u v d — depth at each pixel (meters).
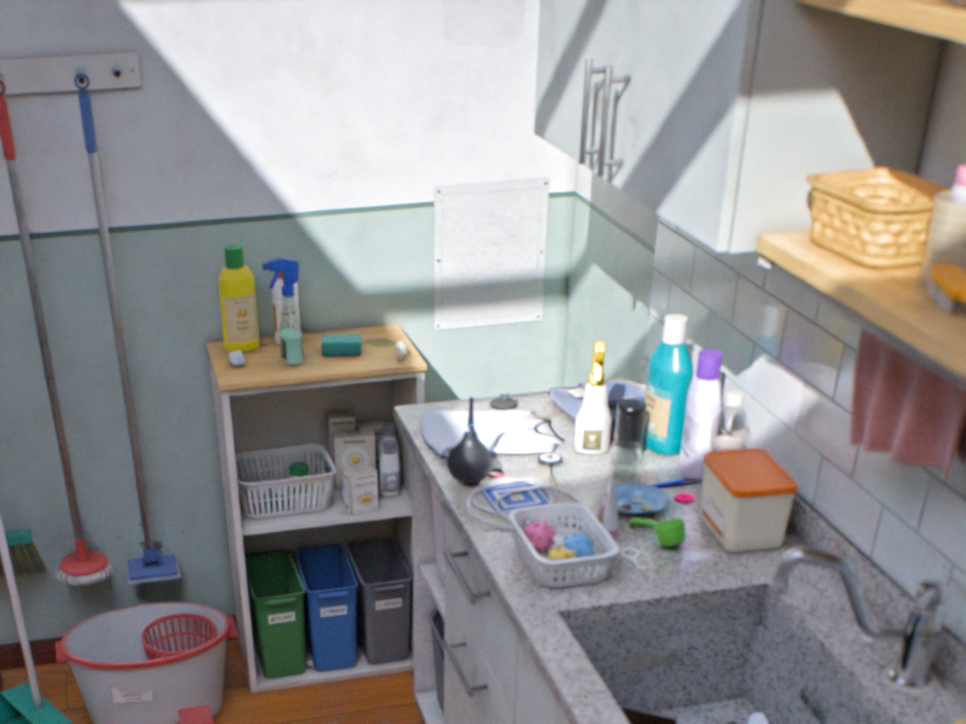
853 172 1.792
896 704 1.860
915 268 1.694
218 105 2.912
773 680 2.182
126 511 3.436
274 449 3.364
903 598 1.994
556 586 2.149
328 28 2.870
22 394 3.194
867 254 1.689
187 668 3.227
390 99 2.984
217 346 3.186
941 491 1.879
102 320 3.132
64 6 2.736
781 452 2.331
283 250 3.130
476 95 3.021
